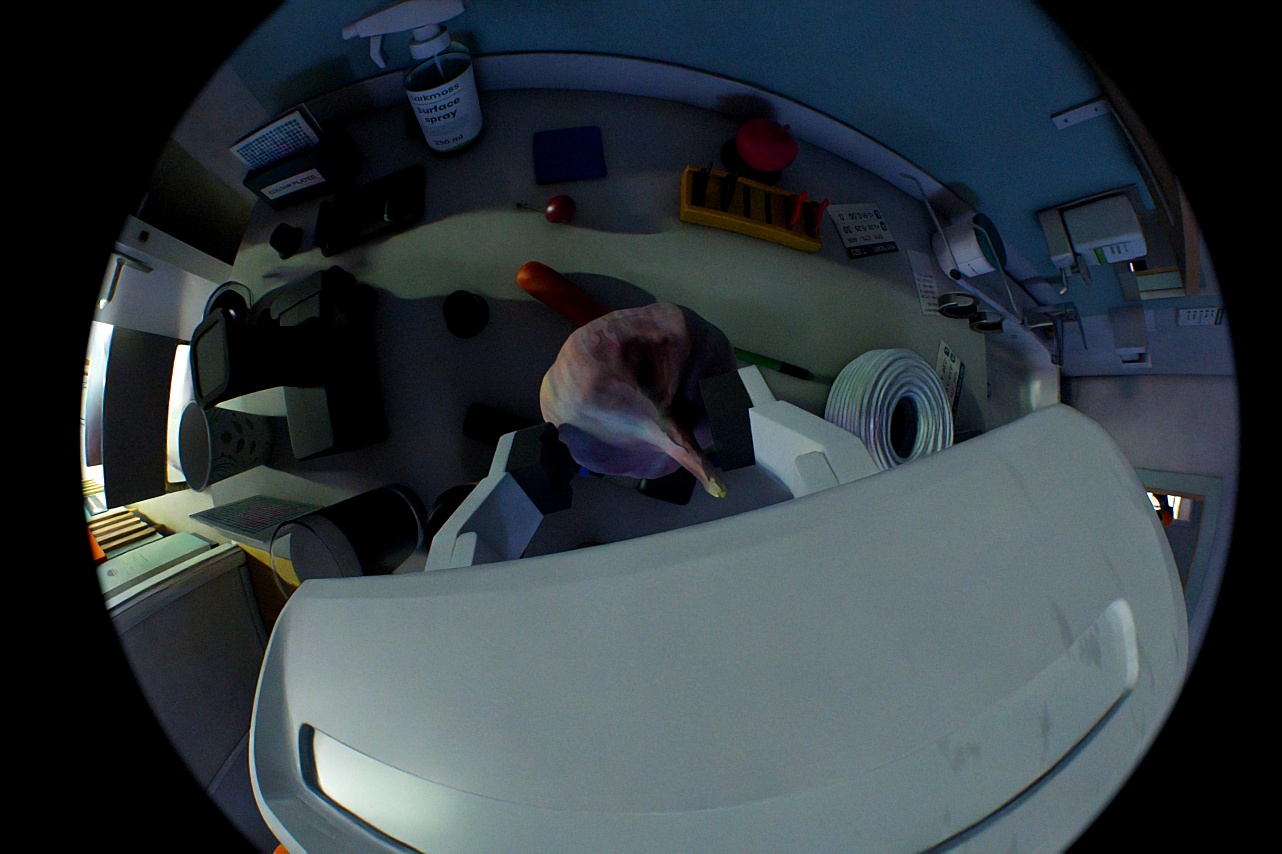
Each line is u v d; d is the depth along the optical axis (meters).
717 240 0.333
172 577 0.324
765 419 0.074
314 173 0.182
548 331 0.303
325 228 0.219
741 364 0.343
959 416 0.430
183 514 0.647
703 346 0.095
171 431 0.608
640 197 0.313
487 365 0.292
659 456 0.101
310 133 0.136
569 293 0.281
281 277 0.224
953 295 0.261
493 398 0.295
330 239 0.224
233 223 0.281
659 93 0.298
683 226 0.325
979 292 0.242
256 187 0.144
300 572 0.148
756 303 0.345
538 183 0.288
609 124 0.300
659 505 0.332
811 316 0.360
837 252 0.366
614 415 0.092
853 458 0.060
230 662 0.500
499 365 0.295
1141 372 0.546
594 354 0.089
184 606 0.338
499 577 0.052
